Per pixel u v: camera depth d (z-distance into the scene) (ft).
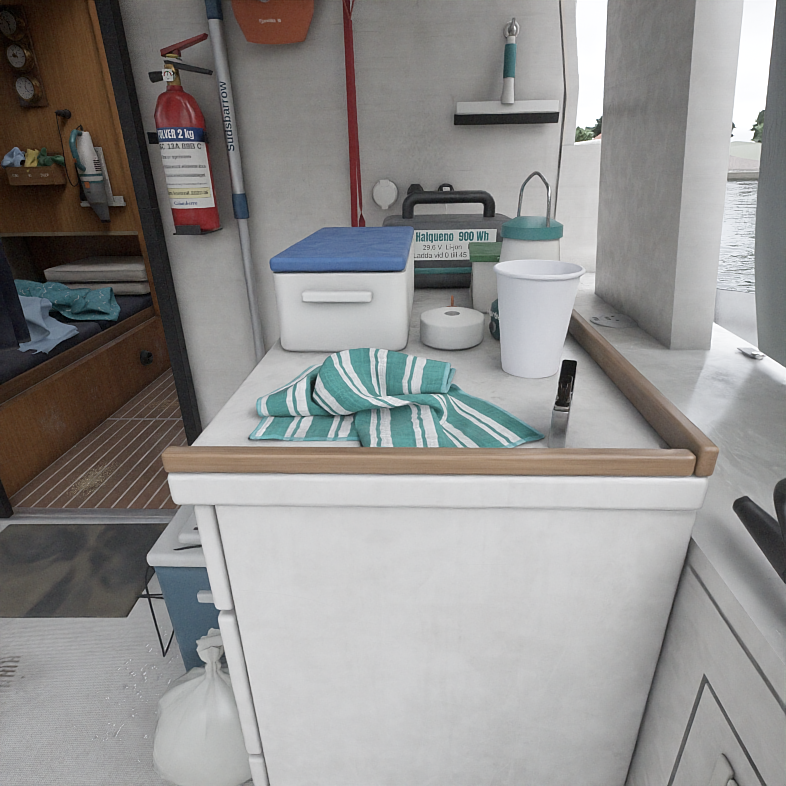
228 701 3.030
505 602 1.404
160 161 4.210
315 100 3.987
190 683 3.099
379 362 1.555
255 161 4.182
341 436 1.405
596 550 1.320
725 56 2.213
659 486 1.212
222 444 1.385
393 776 1.741
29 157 8.554
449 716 1.605
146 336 9.058
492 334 2.184
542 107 3.847
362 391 1.477
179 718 3.007
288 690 1.585
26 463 6.312
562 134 4.015
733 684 1.134
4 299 5.805
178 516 3.692
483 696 1.561
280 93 3.977
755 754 1.059
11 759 3.365
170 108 3.724
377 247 2.094
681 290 2.501
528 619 1.426
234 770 2.972
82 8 7.818
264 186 4.256
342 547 1.349
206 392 5.050
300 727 1.656
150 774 3.268
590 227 4.270
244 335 4.794
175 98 3.726
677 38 2.330
